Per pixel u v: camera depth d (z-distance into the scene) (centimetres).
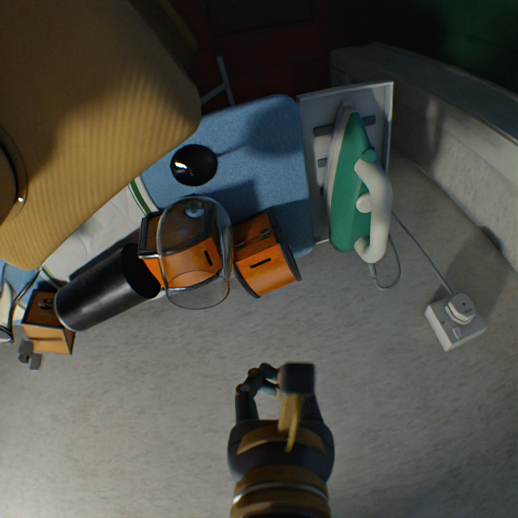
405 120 73.8
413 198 68.4
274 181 44.1
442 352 42.9
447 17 59.0
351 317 52.0
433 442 34.2
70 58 13.4
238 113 34.8
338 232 50.5
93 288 41.8
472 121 47.0
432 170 69.8
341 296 55.4
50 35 11.9
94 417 48.3
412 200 68.0
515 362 37.2
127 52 14.9
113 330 62.0
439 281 51.8
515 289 45.5
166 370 52.9
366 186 41.4
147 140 19.6
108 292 41.3
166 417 46.5
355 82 94.5
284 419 15.3
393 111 78.2
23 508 35.5
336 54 96.9
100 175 20.6
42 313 45.6
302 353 49.7
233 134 36.9
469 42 55.6
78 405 50.5
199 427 44.4
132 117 17.7
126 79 15.8
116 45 14.2
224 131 36.4
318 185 49.5
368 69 79.4
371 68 77.8
